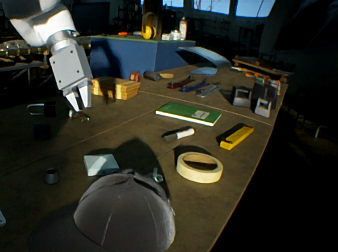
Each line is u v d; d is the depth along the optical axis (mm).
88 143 738
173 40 1953
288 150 2650
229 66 1933
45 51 3203
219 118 957
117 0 14466
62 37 572
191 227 445
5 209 478
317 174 2185
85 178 575
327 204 1776
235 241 1485
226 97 1248
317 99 5236
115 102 1105
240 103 1104
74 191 531
